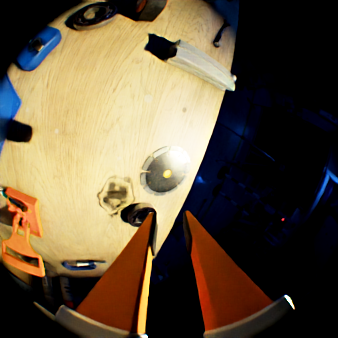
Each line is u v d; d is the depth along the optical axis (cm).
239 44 81.6
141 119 18.8
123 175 22.1
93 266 28.0
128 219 25.9
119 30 8.1
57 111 11.0
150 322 446.2
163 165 25.3
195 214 237.7
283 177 127.1
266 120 147.4
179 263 450.0
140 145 21.0
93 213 22.3
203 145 28.7
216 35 13.7
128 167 21.9
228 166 214.0
